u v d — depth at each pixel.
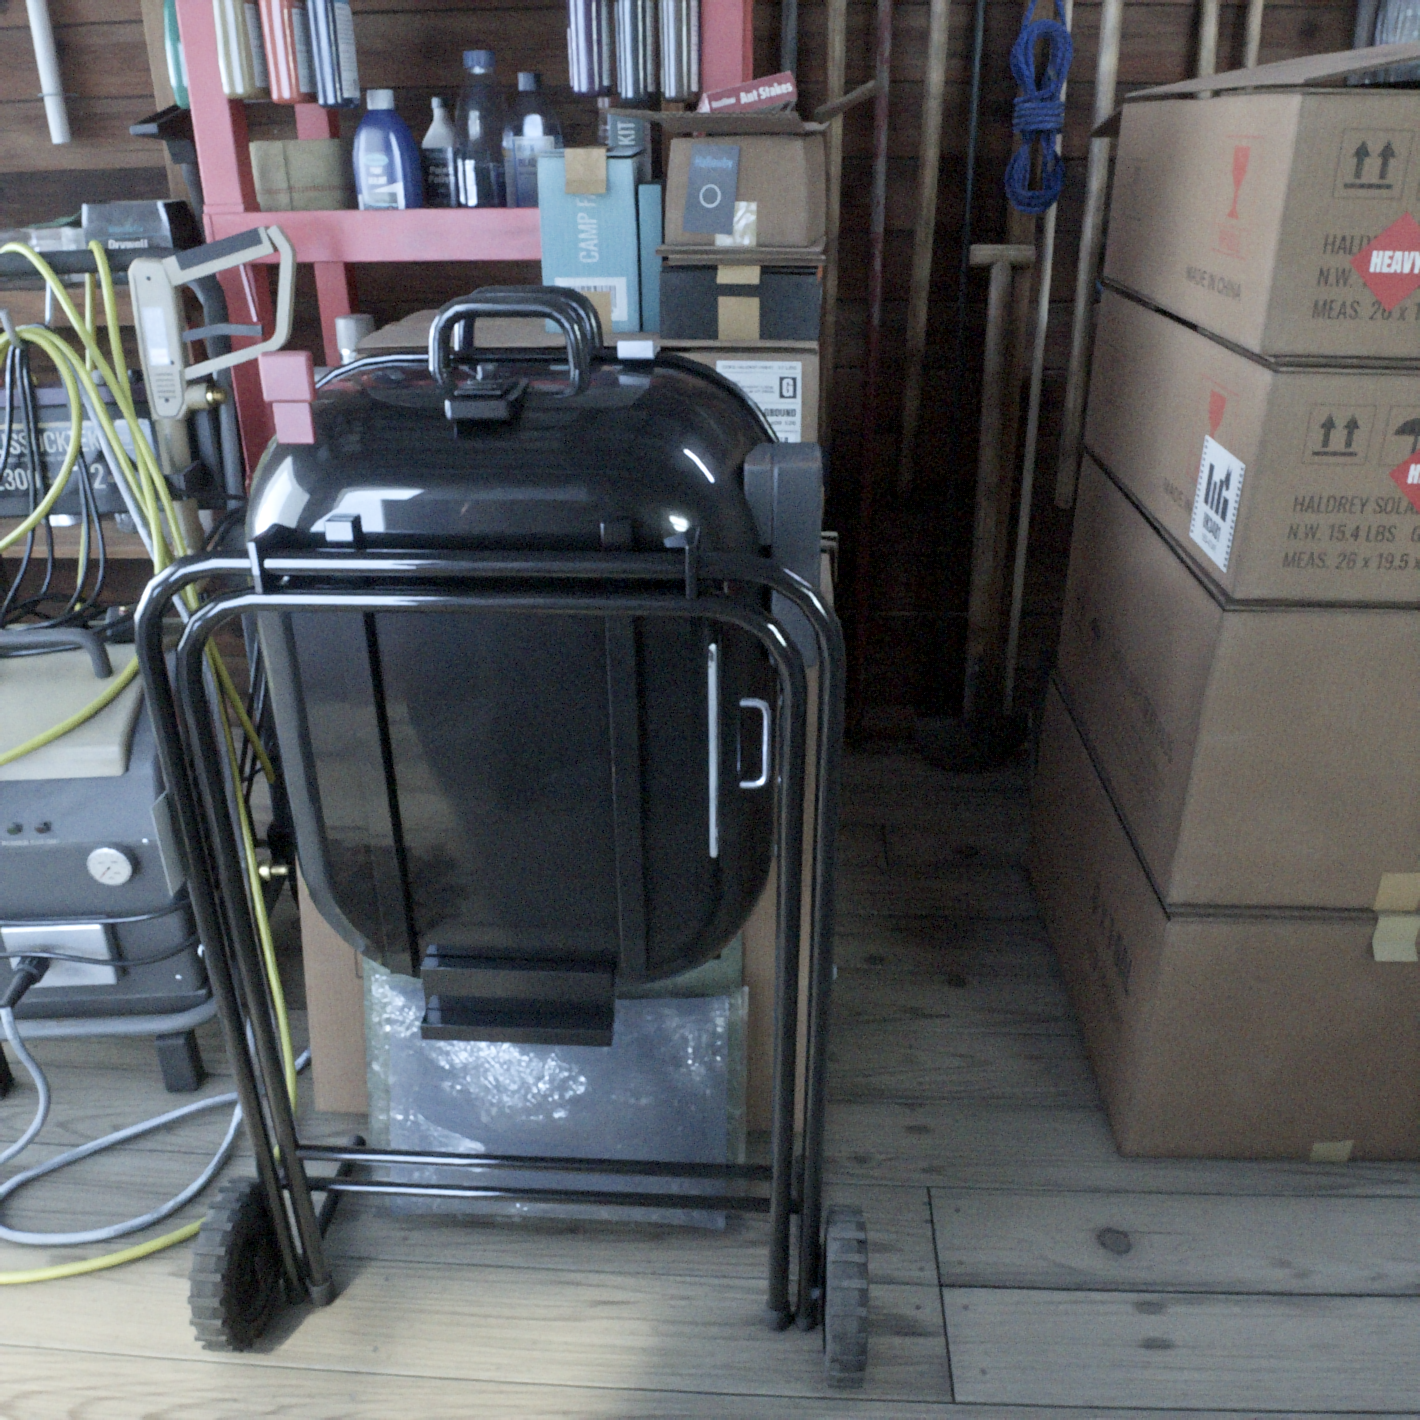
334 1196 1.440
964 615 2.522
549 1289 1.347
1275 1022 1.413
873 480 2.412
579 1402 1.224
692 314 1.441
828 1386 1.204
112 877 1.517
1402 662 1.225
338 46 1.582
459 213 1.697
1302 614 1.212
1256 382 1.147
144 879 1.542
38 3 2.084
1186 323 1.616
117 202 2.144
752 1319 1.312
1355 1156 1.495
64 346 1.591
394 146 1.694
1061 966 1.842
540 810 1.078
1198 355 1.307
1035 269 2.227
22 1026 1.576
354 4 2.099
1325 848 1.323
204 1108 1.581
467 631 1.009
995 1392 1.230
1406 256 1.069
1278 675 1.240
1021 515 2.321
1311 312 1.097
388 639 1.016
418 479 0.961
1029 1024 1.744
